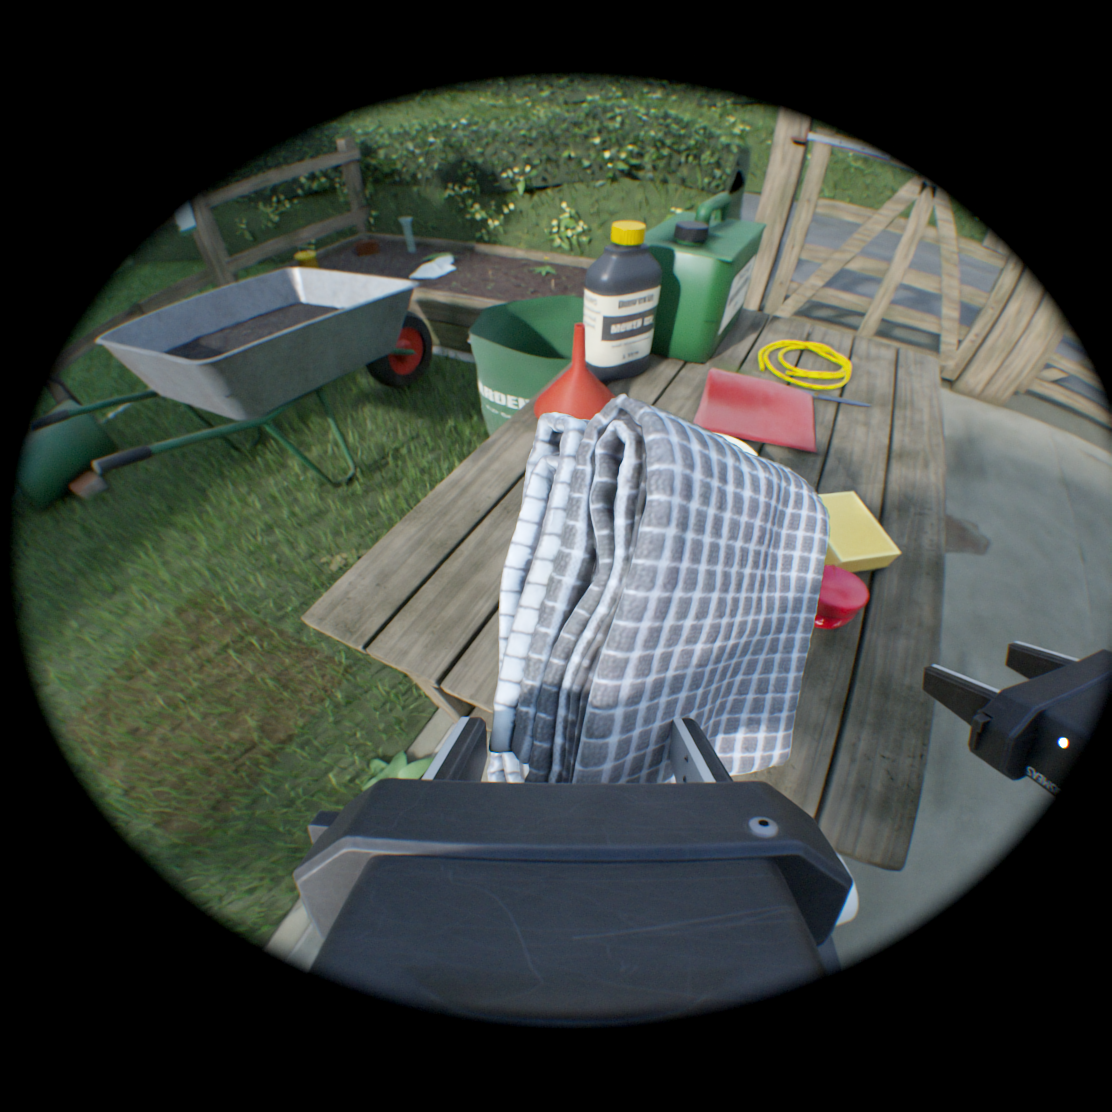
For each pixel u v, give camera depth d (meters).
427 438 1.685
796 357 0.779
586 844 0.089
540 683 0.164
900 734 0.381
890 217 1.604
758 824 0.092
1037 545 1.475
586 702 0.152
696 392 0.700
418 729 1.087
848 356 0.792
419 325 1.843
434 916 0.073
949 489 1.640
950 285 1.707
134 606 1.276
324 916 0.092
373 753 1.048
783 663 0.218
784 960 0.061
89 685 1.109
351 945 0.064
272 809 0.956
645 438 0.142
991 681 1.163
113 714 1.052
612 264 0.562
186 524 1.471
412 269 2.278
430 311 2.060
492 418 1.605
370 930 0.068
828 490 0.571
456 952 0.065
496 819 0.096
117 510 1.524
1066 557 1.442
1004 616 1.294
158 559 1.331
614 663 0.142
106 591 1.306
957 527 1.520
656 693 0.159
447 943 0.067
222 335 1.374
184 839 0.891
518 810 0.100
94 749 0.993
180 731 1.045
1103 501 1.637
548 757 0.158
